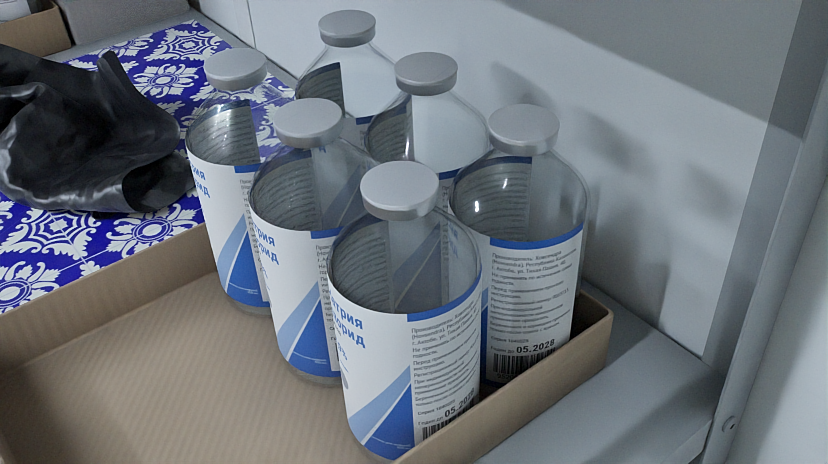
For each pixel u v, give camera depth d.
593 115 0.480
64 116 0.645
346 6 0.654
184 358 0.496
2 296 0.548
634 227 0.493
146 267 0.518
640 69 0.437
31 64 0.680
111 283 0.507
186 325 0.518
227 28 0.872
